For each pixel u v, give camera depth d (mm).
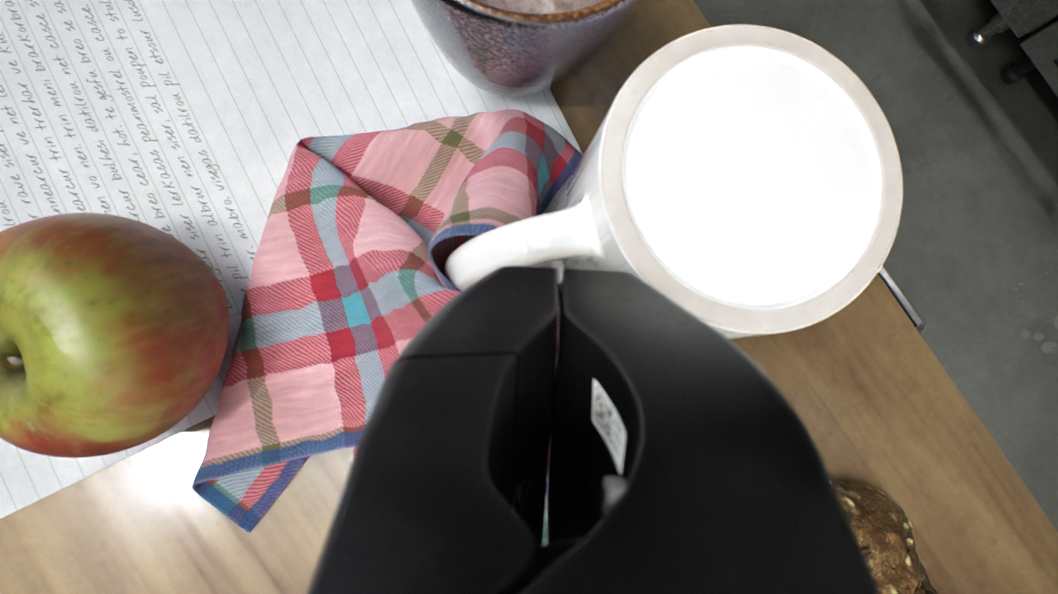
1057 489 1290
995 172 1351
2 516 230
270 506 238
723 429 93
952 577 264
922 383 272
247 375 233
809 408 266
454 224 194
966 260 1322
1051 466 1293
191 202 248
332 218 225
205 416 240
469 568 74
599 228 175
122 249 189
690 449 90
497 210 201
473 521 79
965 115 1358
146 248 195
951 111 1355
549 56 201
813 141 176
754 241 171
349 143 253
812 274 172
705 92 174
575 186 203
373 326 226
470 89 265
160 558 234
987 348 1306
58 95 247
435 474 85
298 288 237
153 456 237
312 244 233
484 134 256
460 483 84
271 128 254
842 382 268
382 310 218
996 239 1334
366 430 91
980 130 1358
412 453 87
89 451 191
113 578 232
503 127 240
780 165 174
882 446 267
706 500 83
